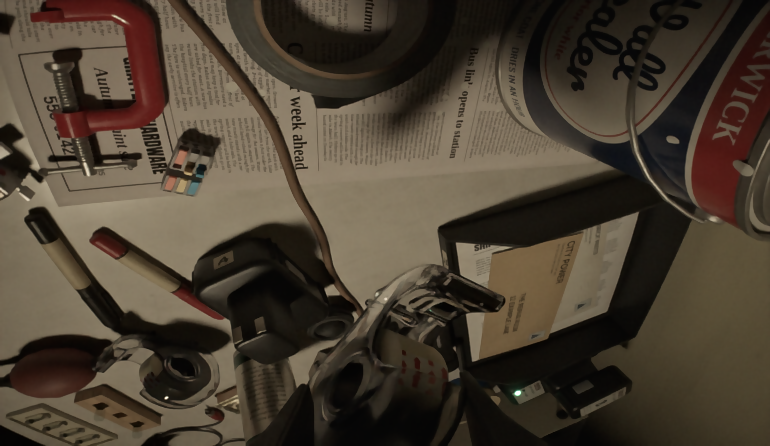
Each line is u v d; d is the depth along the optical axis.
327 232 0.335
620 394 0.564
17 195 0.235
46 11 0.172
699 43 0.154
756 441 0.435
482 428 0.106
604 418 0.871
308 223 0.323
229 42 0.221
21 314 0.291
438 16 0.204
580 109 0.226
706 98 0.154
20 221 0.246
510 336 0.533
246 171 0.277
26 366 0.292
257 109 0.247
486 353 0.545
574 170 0.378
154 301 0.325
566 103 0.234
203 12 0.206
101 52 0.202
